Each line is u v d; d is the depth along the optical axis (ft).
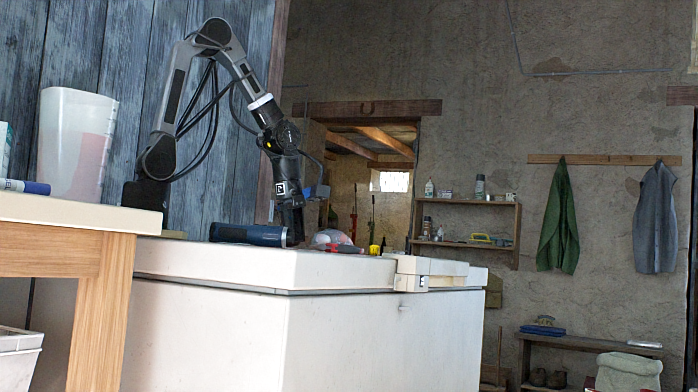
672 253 14.015
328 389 3.707
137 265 3.695
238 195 7.398
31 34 4.894
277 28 7.964
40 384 3.900
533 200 15.623
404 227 27.915
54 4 5.062
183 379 3.474
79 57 5.300
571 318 14.972
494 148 16.175
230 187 7.254
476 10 16.752
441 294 5.615
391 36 17.709
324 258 3.566
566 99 15.592
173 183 6.391
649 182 14.390
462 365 6.344
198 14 6.627
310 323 3.479
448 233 16.419
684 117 14.471
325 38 18.566
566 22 15.787
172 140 4.100
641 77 14.932
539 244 15.105
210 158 6.909
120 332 3.257
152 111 6.088
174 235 3.956
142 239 3.703
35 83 4.943
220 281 3.465
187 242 3.570
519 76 16.109
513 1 16.392
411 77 17.317
